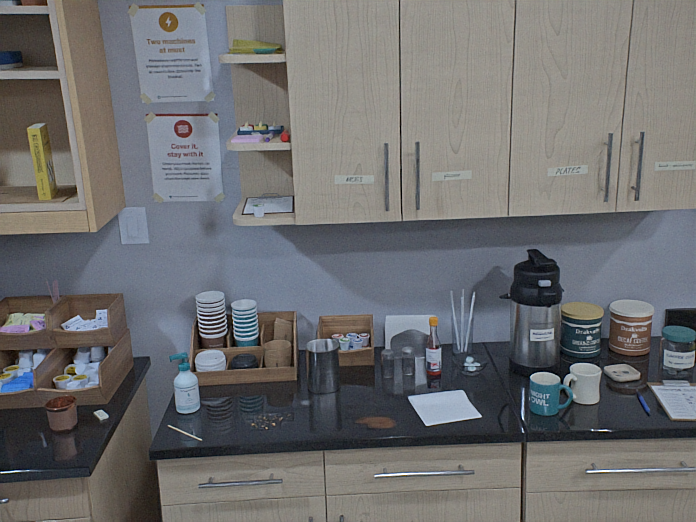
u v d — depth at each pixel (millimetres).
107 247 2568
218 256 2591
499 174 2208
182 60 2409
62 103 2424
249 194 2523
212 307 2510
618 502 2219
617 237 2626
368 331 2645
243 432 2162
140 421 2613
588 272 2658
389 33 2087
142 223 2544
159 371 2700
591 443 2164
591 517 2230
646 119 2181
